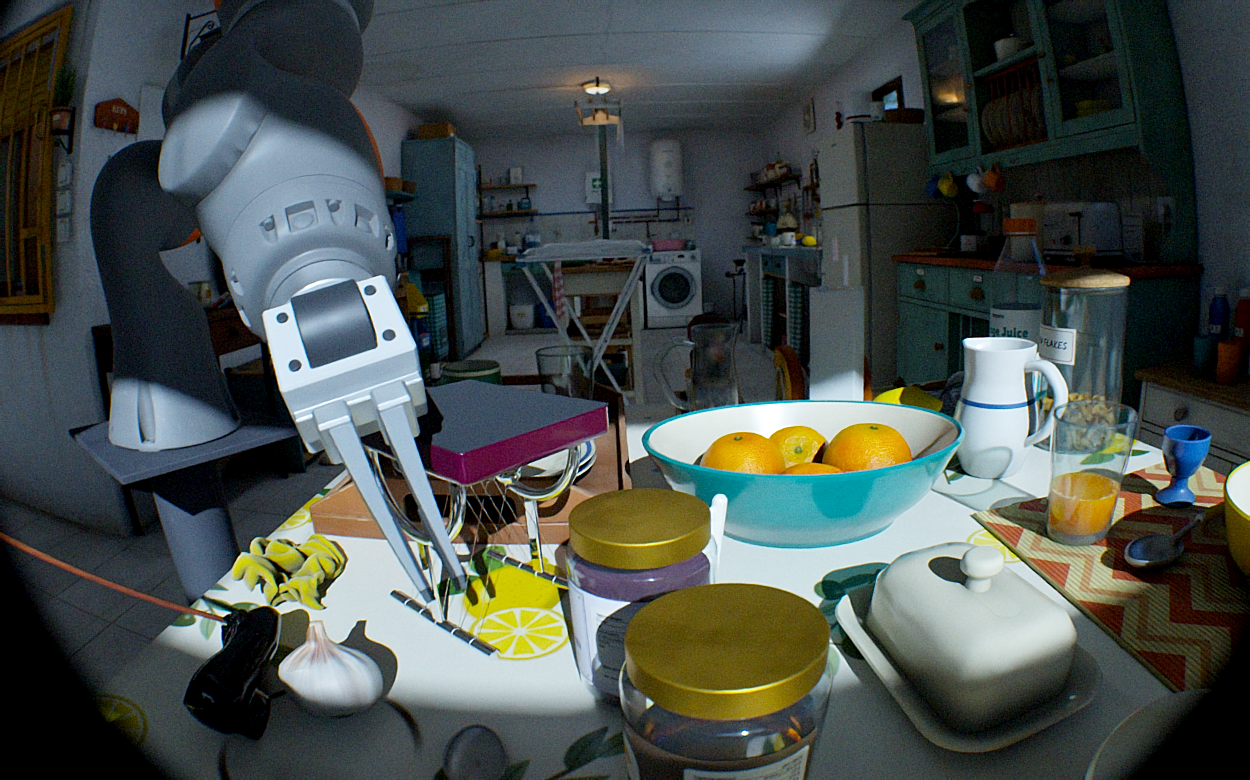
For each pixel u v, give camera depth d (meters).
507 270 7.019
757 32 3.836
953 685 0.216
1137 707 0.176
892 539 0.436
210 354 0.768
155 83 1.935
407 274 4.328
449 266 5.354
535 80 4.881
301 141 0.305
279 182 0.282
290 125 0.305
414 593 0.380
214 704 0.182
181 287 0.733
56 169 1.497
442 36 3.568
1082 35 1.801
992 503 0.467
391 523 0.208
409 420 0.255
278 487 2.343
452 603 0.371
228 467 2.441
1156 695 0.177
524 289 7.649
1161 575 0.276
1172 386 1.128
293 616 0.326
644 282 7.706
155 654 0.237
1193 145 1.360
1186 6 1.247
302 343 0.231
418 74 4.348
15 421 1.536
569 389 0.864
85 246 1.565
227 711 0.184
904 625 0.272
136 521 1.635
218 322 2.060
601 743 0.239
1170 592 0.253
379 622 0.337
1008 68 2.081
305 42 0.407
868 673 0.277
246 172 0.288
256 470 2.519
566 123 6.841
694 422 0.570
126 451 0.618
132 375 0.649
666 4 3.324
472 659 0.308
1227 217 1.241
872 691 0.260
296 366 0.232
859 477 0.394
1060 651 0.204
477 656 0.311
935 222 2.951
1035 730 0.180
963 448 0.531
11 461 1.543
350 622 0.331
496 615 0.360
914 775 0.189
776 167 6.395
